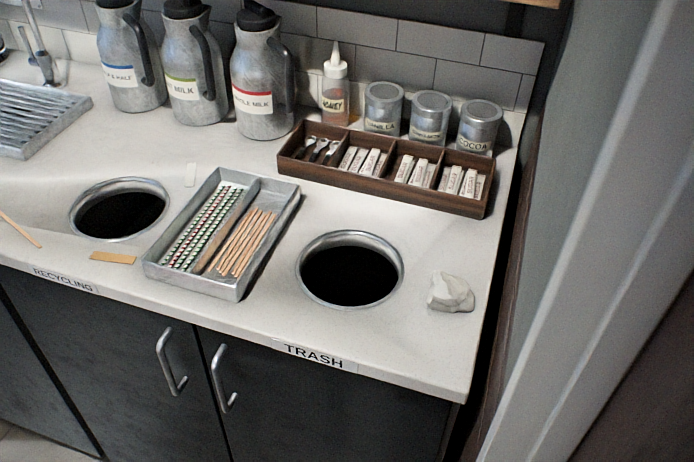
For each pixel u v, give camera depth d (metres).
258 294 0.799
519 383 0.462
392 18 0.979
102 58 1.058
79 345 1.019
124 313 0.882
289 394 0.883
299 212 0.925
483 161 0.984
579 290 0.375
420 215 0.926
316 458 1.011
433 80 1.031
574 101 0.540
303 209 0.930
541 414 0.480
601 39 0.454
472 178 0.967
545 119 0.856
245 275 0.784
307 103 1.153
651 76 0.271
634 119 0.287
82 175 0.982
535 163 0.853
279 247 0.866
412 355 0.732
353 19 1.002
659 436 0.316
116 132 1.077
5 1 1.223
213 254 0.841
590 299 0.377
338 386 0.820
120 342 0.955
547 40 0.926
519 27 0.919
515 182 1.129
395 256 0.859
